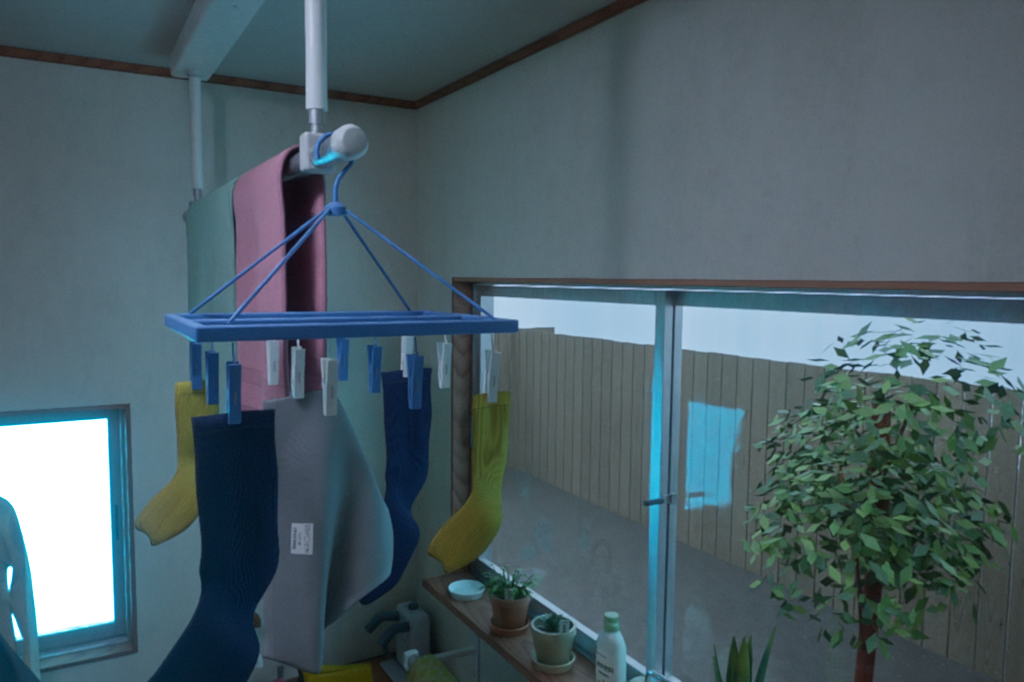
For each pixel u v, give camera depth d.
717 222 1.307
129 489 2.069
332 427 0.929
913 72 0.998
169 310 2.089
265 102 2.171
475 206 2.077
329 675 2.227
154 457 2.099
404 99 2.362
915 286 1.000
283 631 0.915
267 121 2.178
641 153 1.473
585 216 1.639
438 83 2.163
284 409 0.908
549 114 1.747
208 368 0.850
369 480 0.968
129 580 2.143
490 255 2.013
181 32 1.699
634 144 1.490
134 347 2.053
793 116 1.164
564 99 1.692
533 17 1.609
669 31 1.394
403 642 2.353
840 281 1.097
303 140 0.957
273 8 1.571
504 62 1.894
